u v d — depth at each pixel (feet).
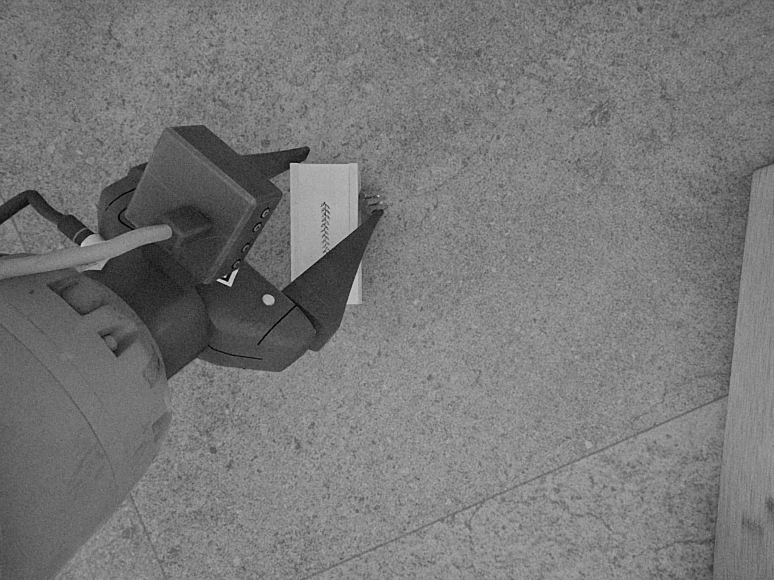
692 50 1.304
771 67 1.304
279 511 1.300
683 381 1.302
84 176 1.302
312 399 1.301
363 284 1.302
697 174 1.303
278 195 0.670
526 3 1.304
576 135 1.303
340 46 1.304
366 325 1.302
